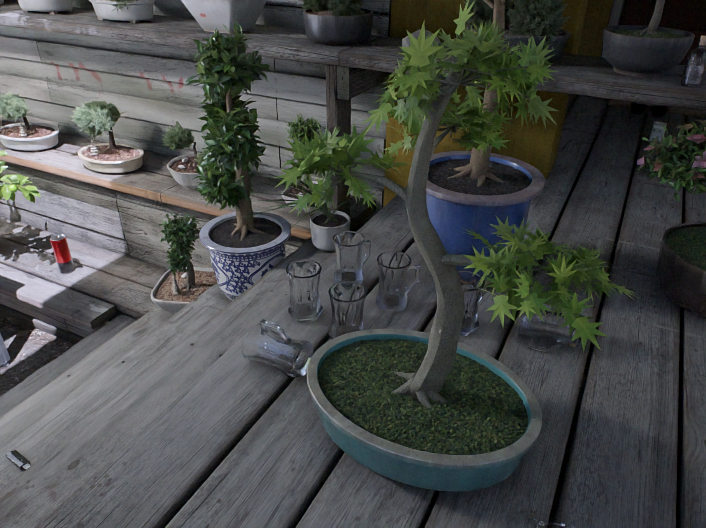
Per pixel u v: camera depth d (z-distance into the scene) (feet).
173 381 3.814
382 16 5.663
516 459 2.410
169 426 2.808
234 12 5.556
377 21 5.709
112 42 7.511
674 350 3.351
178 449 2.686
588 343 3.402
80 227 8.142
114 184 7.082
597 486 2.531
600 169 5.833
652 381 3.120
